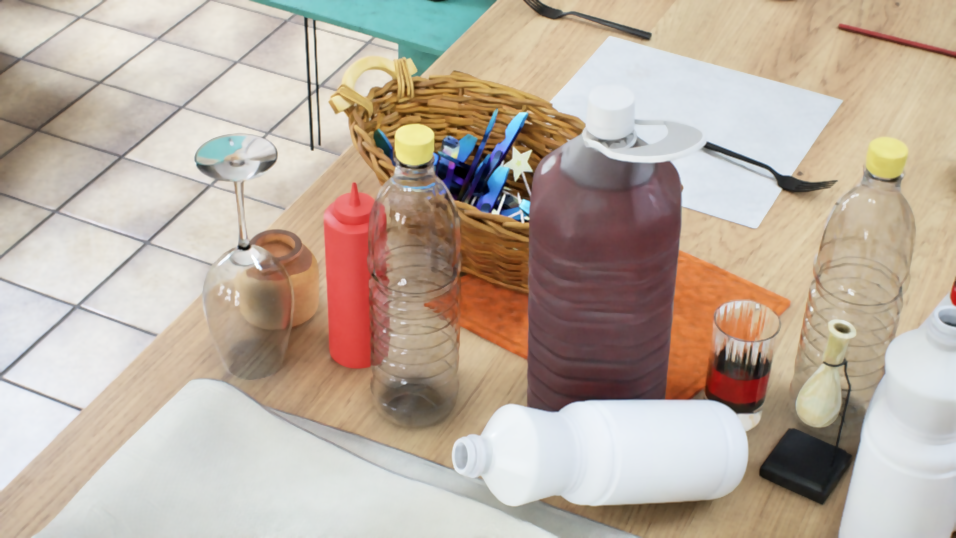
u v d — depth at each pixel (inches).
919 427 45.11
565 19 77.92
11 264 108.17
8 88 126.21
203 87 127.12
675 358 57.57
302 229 63.54
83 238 110.72
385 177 59.93
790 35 77.24
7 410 96.68
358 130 61.85
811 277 61.91
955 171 68.12
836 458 52.99
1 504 51.22
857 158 68.72
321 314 59.32
